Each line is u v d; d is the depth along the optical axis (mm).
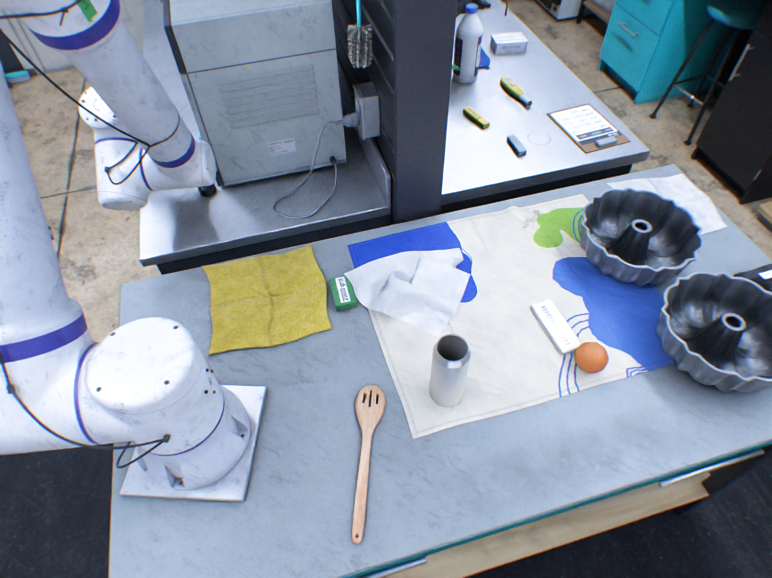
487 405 1023
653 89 3142
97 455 1893
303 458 968
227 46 1140
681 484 1559
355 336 1135
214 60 1155
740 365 1049
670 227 1254
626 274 1143
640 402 1019
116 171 1131
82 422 756
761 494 1742
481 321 1148
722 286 1106
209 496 915
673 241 1246
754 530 1673
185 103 1696
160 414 752
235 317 1170
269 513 909
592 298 1179
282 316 1168
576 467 943
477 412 1015
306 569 852
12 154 694
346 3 1348
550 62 1794
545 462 950
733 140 2550
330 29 1173
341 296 1176
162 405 741
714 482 1505
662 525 1691
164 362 757
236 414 951
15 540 1717
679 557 1631
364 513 896
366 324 1154
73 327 775
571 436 979
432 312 1160
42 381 745
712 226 1310
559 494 914
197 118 1245
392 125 1171
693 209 1350
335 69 1247
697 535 1669
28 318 729
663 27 2836
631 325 1131
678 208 1219
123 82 829
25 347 723
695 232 1185
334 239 1320
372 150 1376
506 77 1701
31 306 730
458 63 1676
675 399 1020
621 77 3325
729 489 1755
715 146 2662
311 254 1282
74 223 2672
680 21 2830
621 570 1614
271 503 919
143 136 972
